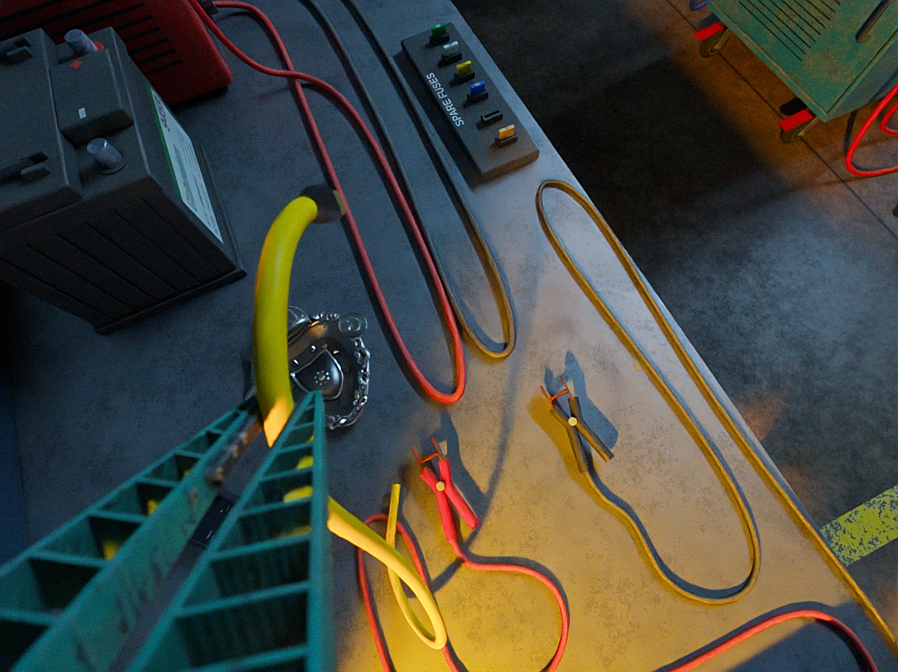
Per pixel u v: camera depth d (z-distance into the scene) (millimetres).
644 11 1547
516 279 526
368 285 533
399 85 641
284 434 103
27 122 390
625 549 424
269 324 112
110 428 489
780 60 1221
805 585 406
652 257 1221
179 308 535
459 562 427
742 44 1473
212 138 624
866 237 1210
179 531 84
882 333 1117
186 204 452
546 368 488
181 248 474
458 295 523
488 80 614
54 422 494
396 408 481
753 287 1176
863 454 1023
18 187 365
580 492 443
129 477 470
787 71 1216
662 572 411
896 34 969
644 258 1221
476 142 578
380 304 515
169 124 513
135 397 500
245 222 573
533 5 1585
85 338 528
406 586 422
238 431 108
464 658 400
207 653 62
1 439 471
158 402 496
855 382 1079
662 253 1224
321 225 566
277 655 53
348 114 627
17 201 361
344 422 465
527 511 439
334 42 678
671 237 1239
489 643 403
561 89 1443
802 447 1035
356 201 575
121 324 525
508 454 459
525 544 429
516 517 438
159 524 78
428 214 563
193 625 60
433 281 524
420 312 518
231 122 633
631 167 1326
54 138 382
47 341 529
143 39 554
